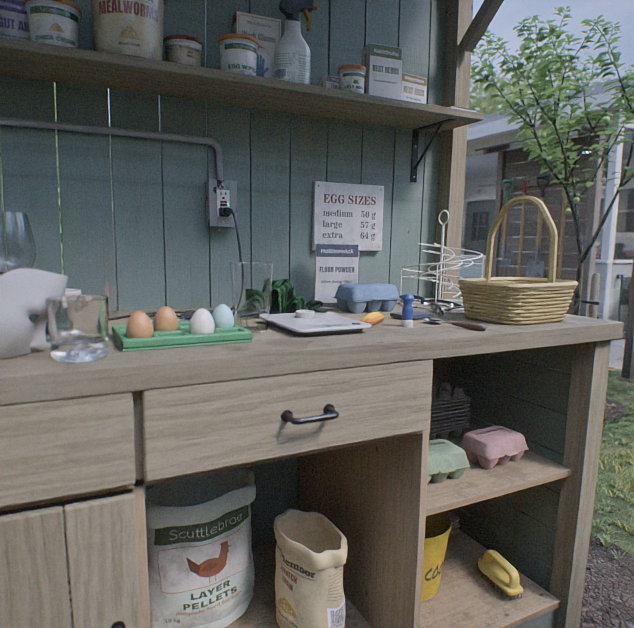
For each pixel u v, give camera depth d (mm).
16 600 709
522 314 1148
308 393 872
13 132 1156
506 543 1556
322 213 1503
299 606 1146
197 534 1157
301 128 1458
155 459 771
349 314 1298
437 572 1329
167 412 769
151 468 770
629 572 1627
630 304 4030
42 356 782
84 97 1210
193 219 1358
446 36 1623
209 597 1185
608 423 3018
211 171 1362
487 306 1178
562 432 1363
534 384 1437
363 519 1250
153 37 1104
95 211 1253
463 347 1011
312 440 888
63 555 730
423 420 993
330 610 1127
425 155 1657
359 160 1553
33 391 684
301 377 862
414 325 1134
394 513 1129
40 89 1168
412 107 1376
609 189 5466
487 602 1329
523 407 1475
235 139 1380
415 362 966
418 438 1038
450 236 1670
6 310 724
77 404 712
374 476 1195
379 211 1588
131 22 1068
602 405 1264
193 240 1365
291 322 1035
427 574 1308
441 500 1127
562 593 1330
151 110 1279
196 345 871
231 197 1350
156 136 1272
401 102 1359
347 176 1542
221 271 1409
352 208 1545
